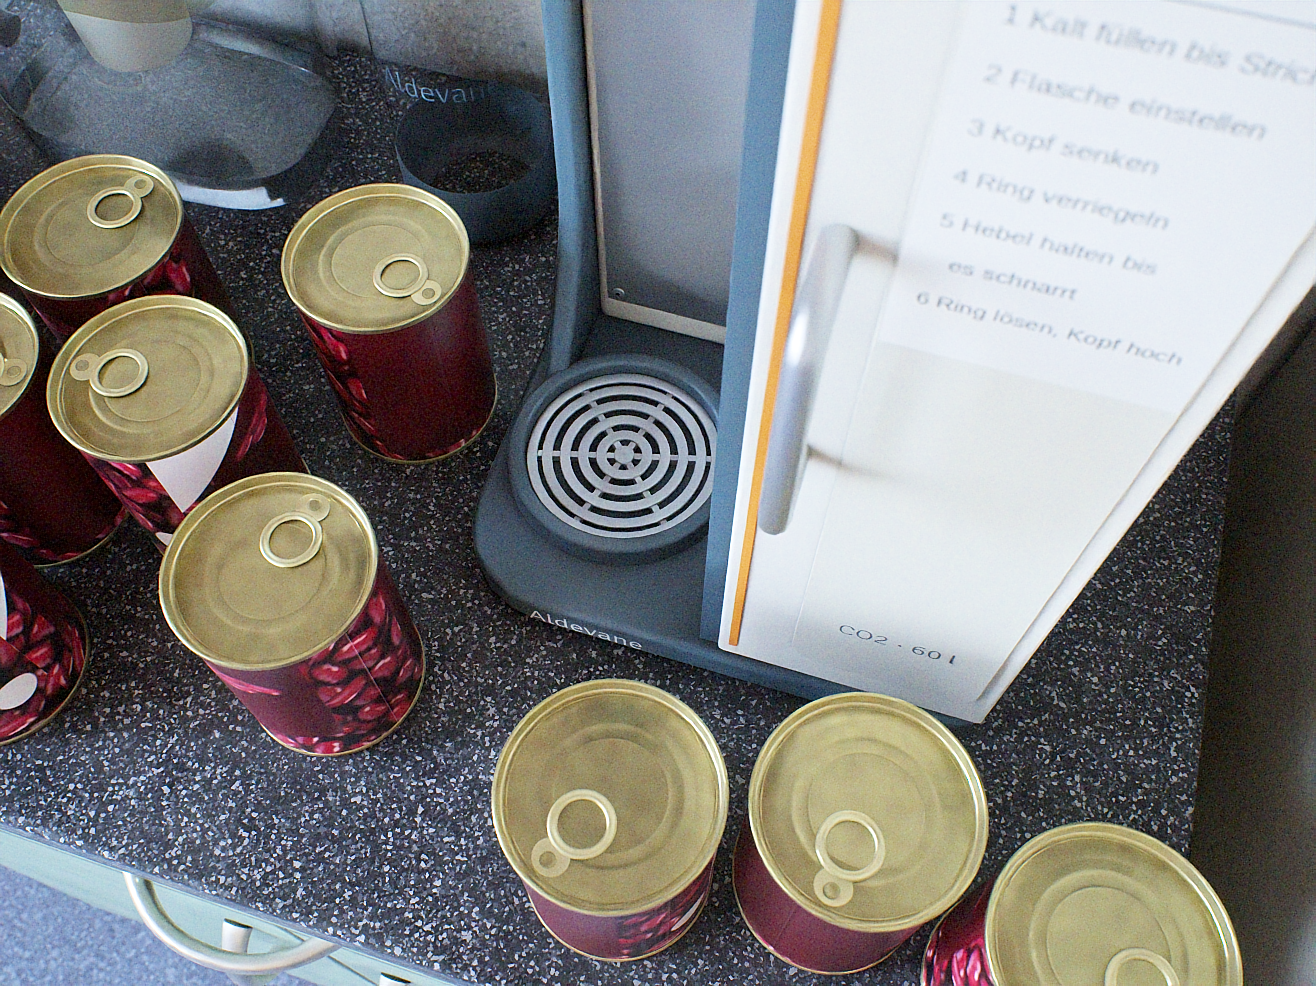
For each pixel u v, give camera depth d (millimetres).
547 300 619
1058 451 307
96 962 1317
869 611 419
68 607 520
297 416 586
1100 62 207
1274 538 635
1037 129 223
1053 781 501
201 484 478
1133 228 236
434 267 499
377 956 492
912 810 393
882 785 397
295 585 431
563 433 553
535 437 546
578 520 527
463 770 504
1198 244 235
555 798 395
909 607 407
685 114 453
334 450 577
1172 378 270
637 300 561
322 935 485
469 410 558
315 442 579
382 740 510
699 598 514
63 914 1341
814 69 228
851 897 380
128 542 554
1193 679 522
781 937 438
